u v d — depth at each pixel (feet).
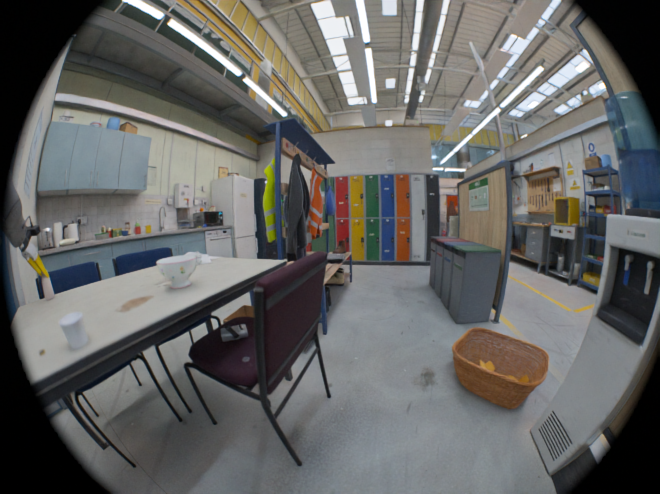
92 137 2.490
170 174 7.499
